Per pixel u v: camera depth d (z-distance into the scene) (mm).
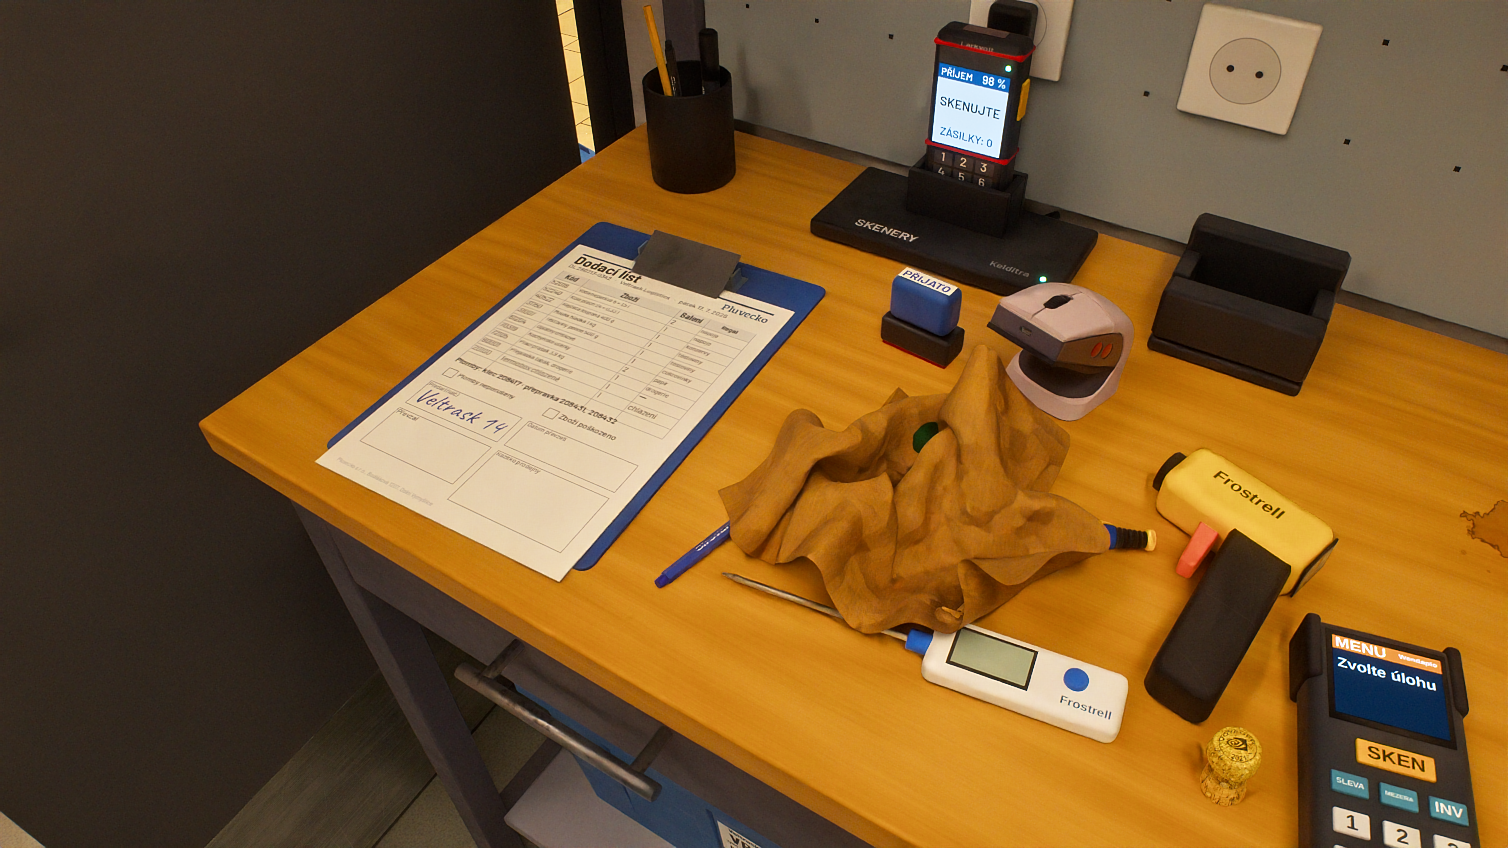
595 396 695
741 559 590
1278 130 721
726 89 856
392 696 1276
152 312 812
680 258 803
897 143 923
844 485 555
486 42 1041
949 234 812
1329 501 612
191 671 972
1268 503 561
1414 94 664
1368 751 454
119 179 750
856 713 513
